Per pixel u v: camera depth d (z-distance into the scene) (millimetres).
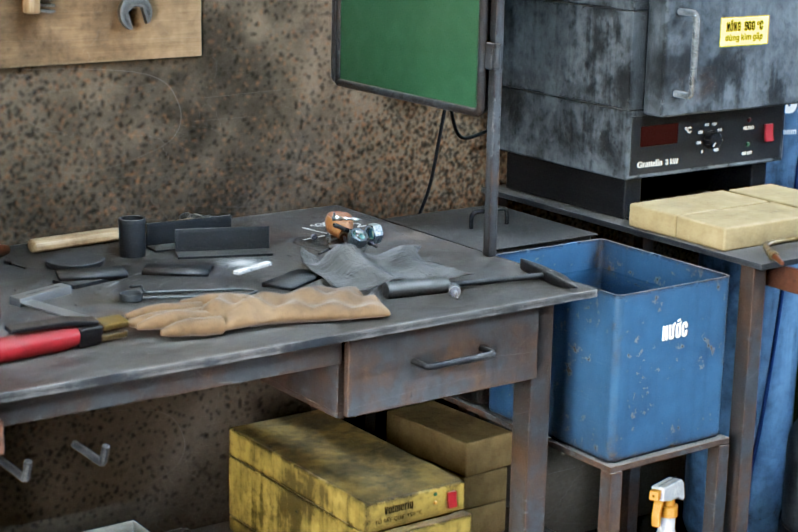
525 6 3116
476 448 3068
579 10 2997
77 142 2799
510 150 3203
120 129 2840
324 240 2800
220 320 2238
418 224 3011
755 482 3565
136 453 2987
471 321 2441
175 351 2176
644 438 2665
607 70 2957
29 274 2545
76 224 2829
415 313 2375
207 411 3055
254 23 2947
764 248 2748
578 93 3026
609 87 2958
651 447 2679
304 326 2301
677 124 2999
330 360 2329
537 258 2869
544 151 3122
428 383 2418
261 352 2200
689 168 3042
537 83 3115
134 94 2842
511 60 3168
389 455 2799
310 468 2733
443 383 2434
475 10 2632
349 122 3105
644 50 2919
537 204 3134
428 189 3103
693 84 2871
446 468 3105
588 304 2628
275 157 3029
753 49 3003
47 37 2718
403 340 2376
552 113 3091
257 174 3014
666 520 2816
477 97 2645
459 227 2994
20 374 2070
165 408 3003
